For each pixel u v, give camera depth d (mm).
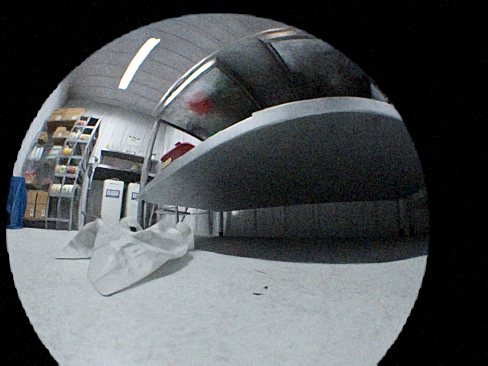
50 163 581
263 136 177
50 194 588
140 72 818
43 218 566
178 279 126
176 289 101
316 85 237
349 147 130
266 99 535
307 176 307
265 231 889
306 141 164
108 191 1273
